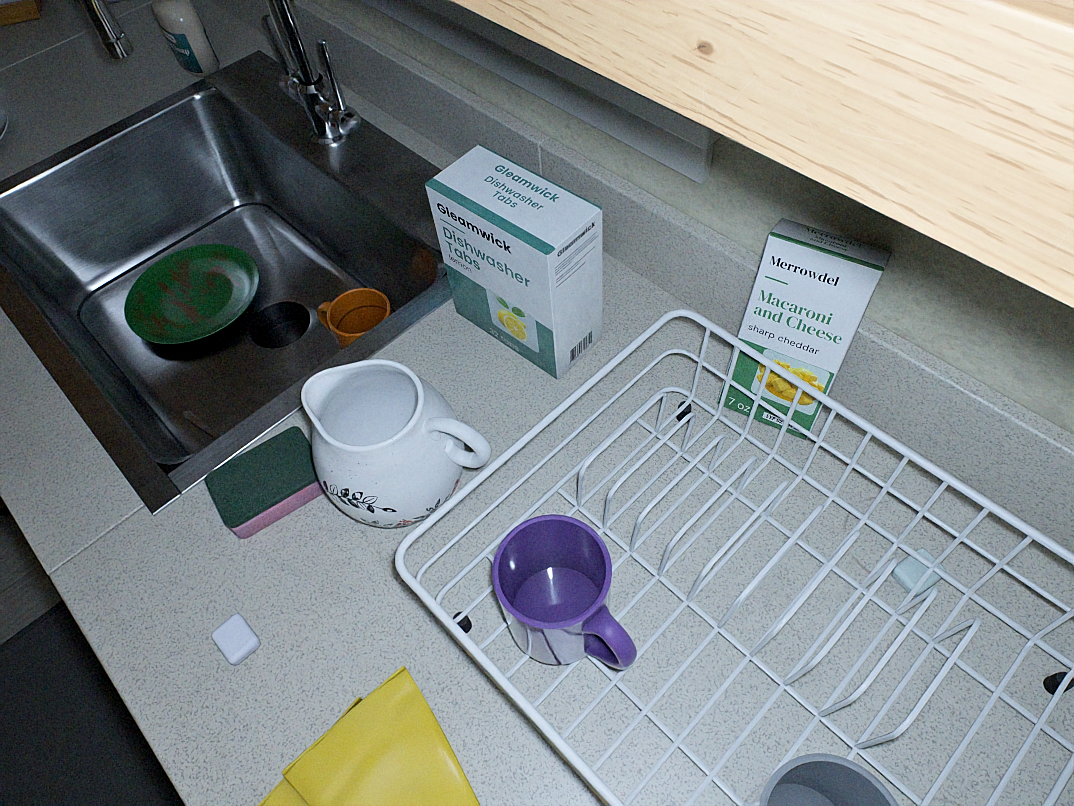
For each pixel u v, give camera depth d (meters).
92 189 1.044
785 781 0.486
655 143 0.674
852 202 0.566
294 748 0.559
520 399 0.729
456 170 0.664
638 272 0.811
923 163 0.178
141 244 1.136
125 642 0.615
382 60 0.937
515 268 0.647
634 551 0.630
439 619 0.532
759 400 0.619
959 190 0.176
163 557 0.658
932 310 0.581
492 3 0.259
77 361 0.794
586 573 0.582
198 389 1.004
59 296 1.070
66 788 1.393
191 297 1.098
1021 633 0.549
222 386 1.005
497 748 0.549
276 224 1.183
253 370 1.019
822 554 0.617
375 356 0.773
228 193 1.190
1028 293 0.513
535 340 0.714
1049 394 0.551
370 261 1.022
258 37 1.163
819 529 0.629
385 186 0.925
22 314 0.840
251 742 0.563
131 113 1.066
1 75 1.152
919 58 0.164
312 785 0.529
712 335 0.758
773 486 0.655
